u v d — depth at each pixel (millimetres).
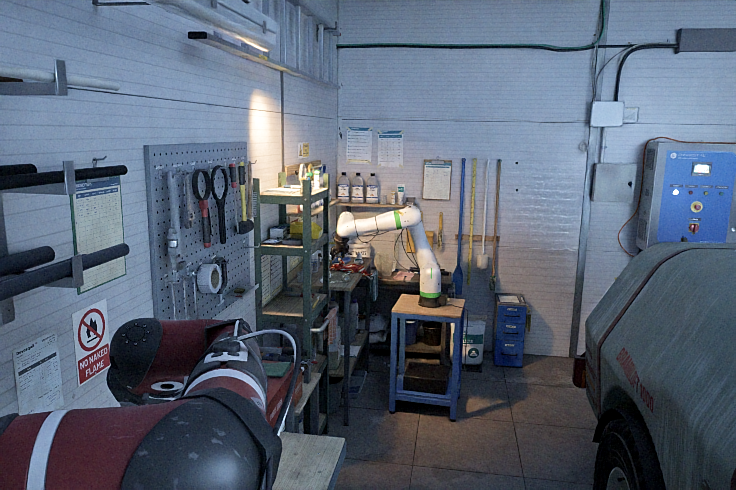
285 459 1593
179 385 854
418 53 4425
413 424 3566
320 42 3732
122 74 1673
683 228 4099
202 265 2193
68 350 1494
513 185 4503
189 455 429
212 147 2264
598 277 4535
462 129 4482
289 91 3312
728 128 4180
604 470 2308
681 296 1998
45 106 1368
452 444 3344
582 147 4366
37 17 1329
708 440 1415
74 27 1457
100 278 1607
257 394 578
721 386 1461
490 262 4649
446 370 3781
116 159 1664
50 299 1417
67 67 1438
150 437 433
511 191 4514
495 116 4424
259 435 469
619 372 2178
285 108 3251
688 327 1764
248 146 2706
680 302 1974
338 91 4578
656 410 1782
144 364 801
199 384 564
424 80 4457
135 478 418
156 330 818
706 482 1422
